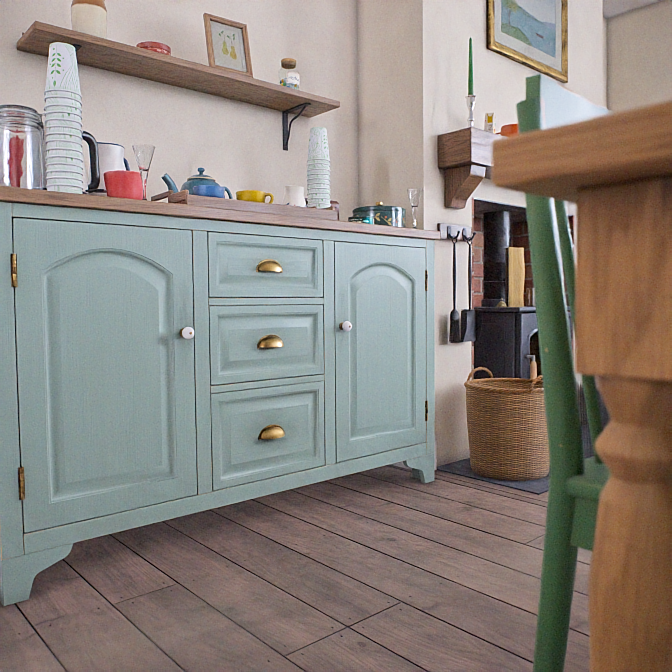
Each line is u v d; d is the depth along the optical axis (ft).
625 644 1.435
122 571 4.880
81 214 4.566
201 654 3.706
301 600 4.393
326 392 6.177
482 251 10.229
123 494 4.843
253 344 5.606
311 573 4.831
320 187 6.783
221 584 4.648
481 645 3.782
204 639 3.875
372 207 6.920
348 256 6.312
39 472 4.428
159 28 6.493
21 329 4.321
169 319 5.079
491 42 8.260
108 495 4.764
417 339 7.037
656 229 1.343
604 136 1.258
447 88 7.807
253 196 5.828
